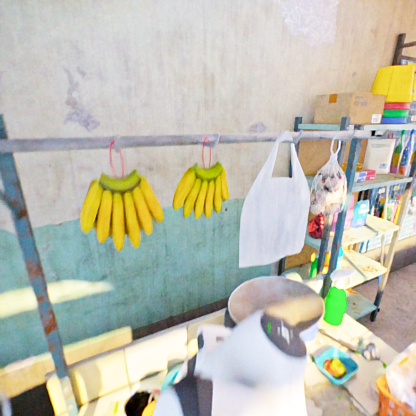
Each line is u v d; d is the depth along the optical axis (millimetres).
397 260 2760
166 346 826
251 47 1286
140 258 1368
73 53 975
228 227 1573
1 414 1287
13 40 890
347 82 1648
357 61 1631
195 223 1456
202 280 1610
